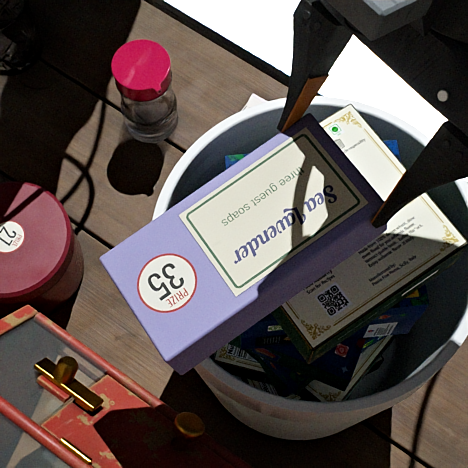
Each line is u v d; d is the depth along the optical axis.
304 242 0.479
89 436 0.581
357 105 0.686
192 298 0.478
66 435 0.573
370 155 0.599
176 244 0.491
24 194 0.865
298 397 0.827
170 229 0.495
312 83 0.483
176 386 0.883
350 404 0.596
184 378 0.886
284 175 0.495
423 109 1.160
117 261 0.493
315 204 0.485
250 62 1.221
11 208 0.859
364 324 0.583
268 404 0.597
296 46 0.474
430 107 1.161
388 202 0.464
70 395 0.599
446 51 0.407
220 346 0.502
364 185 0.485
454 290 0.712
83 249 0.941
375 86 1.174
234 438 0.863
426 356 0.737
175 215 0.497
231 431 0.866
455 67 0.406
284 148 0.501
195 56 1.034
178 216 0.497
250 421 0.774
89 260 0.936
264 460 0.855
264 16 1.218
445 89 0.412
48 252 0.841
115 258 0.494
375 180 0.591
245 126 0.692
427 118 1.155
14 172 0.976
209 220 0.492
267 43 1.201
